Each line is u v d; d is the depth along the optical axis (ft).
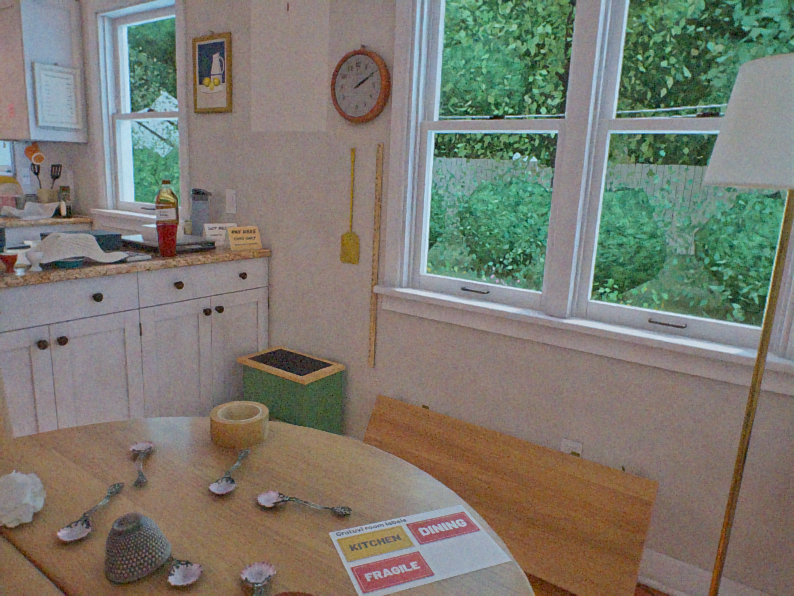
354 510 2.791
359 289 7.684
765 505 5.241
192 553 2.414
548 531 5.886
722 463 5.404
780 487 5.148
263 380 7.737
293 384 7.401
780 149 3.715
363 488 2.992
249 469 3.122
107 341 6.729
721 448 5.390
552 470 6.063
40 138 10.411
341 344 8.027
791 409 5.009
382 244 7.347
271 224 8.478
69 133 10.818
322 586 2.262
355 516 2.742
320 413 7.596
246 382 7.957
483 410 6.851
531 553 5.898
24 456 3.122
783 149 3.703
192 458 3.206
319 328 8.229
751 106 3.899
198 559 2.379
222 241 8.671
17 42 10.043
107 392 6.832
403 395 7.524
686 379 5.480
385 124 7.040
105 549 2.262
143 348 7.112
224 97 8.606
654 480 5.801
